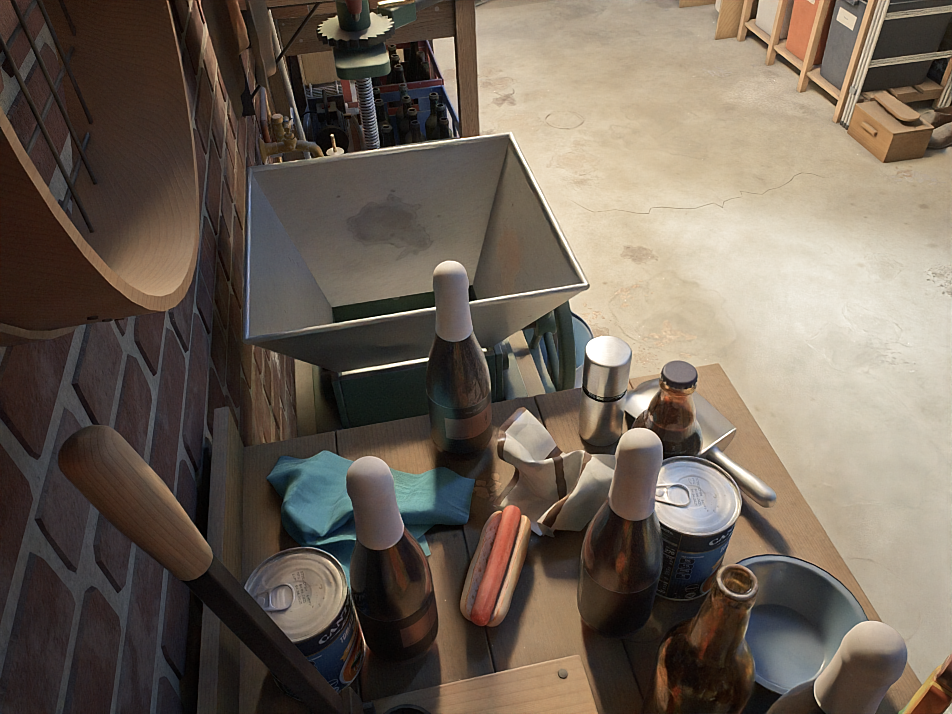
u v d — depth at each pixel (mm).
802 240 2607
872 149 2994
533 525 804
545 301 959
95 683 484
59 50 464
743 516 810
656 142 3127
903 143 2905
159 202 478
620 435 896
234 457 840
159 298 358
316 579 651
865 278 2448
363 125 1427
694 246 2603
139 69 504
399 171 1208
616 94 3455
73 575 488
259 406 1270
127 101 502
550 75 3623
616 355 806
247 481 866
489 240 1225
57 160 429
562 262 1003
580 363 1998
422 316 913
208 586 414
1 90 494
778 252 2563
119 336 651
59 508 478
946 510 1812
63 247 267
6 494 414
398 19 1351
